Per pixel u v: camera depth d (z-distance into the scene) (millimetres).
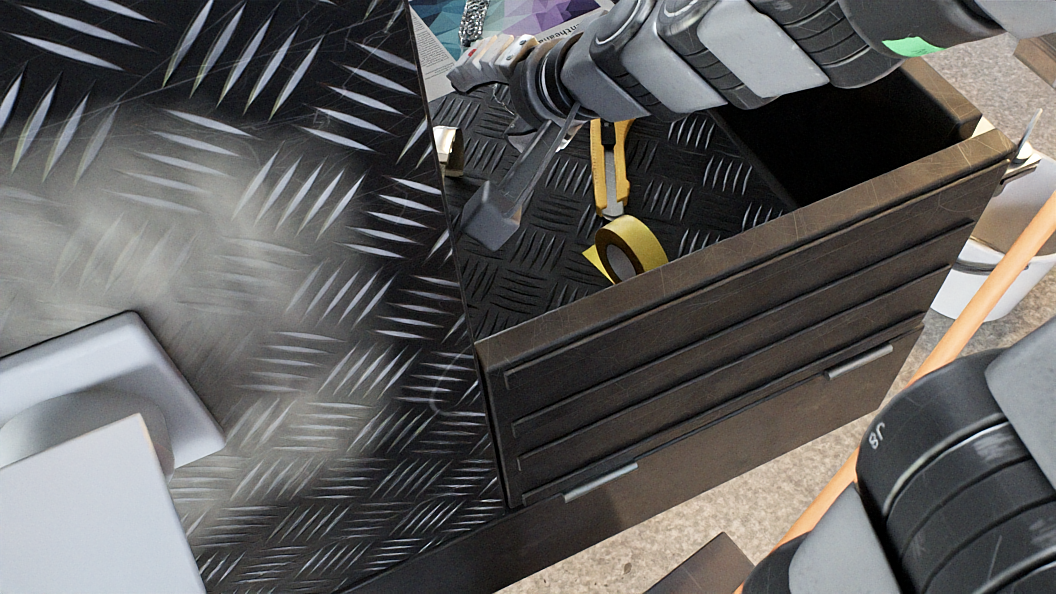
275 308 374
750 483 1559
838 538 185
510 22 973
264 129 303
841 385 748
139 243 316
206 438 401
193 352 372
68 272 312
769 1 308
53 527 308
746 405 695
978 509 155
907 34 283
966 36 275
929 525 163
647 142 861
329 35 286
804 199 790
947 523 159
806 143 753
